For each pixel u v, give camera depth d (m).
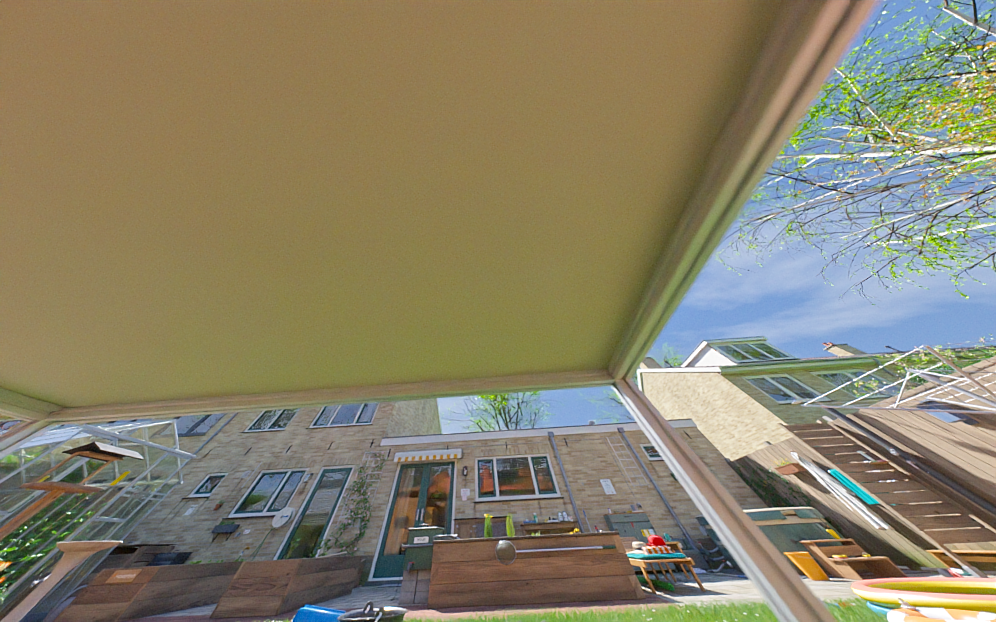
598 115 0.258
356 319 0.469
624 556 2.642
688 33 0.218
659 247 0.378
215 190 0.297
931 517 2.722
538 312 0.474
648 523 4.521
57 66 0.219
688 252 0.339
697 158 0.291
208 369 0.573
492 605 2.406
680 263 0.353
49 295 0.401
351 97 0.241
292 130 0.258
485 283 0.417
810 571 2.851
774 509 3.621
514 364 0.607
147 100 0.237
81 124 0.248
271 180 0.291
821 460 3.949
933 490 2.941
